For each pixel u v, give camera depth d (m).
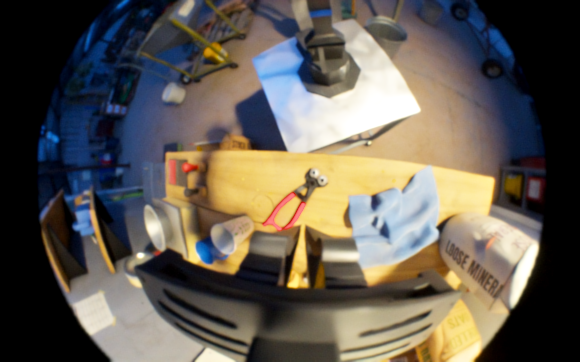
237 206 0.418
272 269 0.057
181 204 0.450
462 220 0.186
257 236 0.072
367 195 0.313
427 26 0.616
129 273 0.216
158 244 0.375
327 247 0.067
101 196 1.053
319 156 0.338
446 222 0.250
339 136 0.419
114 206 0.946
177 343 0.183
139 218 0.931
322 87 0.407
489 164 0.635
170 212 0.390
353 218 0.306
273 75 0.456
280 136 1.296
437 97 0.820
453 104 0.759
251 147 1.236
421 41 0.730
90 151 2.641
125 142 2.853
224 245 0.336
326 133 0.429
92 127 2.478
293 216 0.370
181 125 1.701
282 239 0.071
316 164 0.342
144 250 0.580
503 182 0.485
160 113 1.909
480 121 0.631
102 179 2.402
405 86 0.334
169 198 0.492
